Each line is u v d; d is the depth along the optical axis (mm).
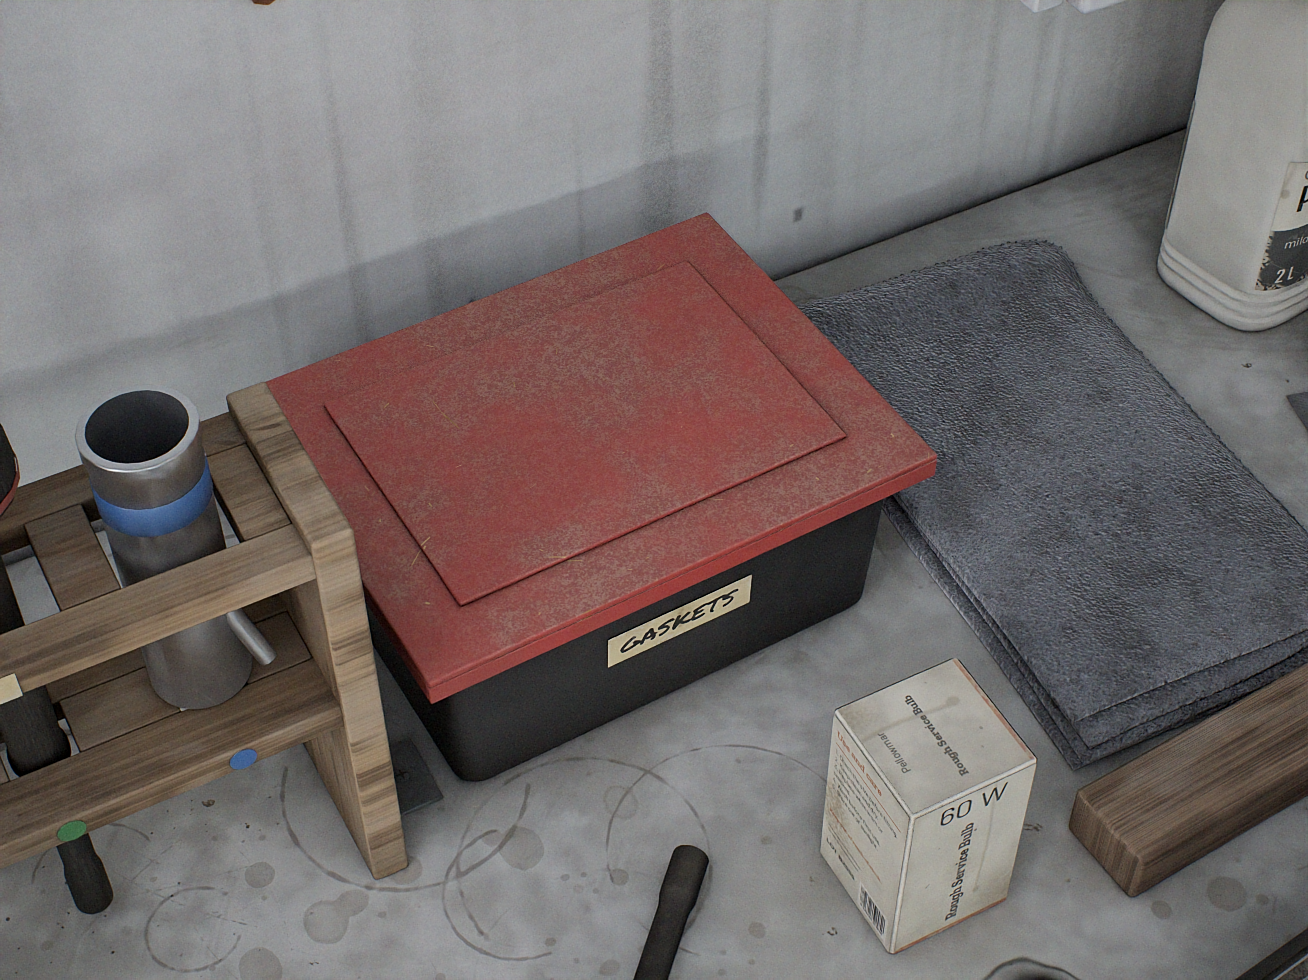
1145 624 1050
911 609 1086
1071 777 1013
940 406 1158
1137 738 1018
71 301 1026
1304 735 990
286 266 1078
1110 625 1049
